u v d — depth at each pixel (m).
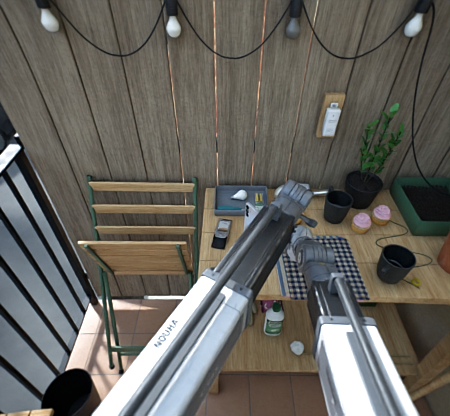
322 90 1.041
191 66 0.991
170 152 1.197
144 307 1.873
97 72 1.006
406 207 1.174
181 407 0.385
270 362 1.431
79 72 1.016
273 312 1.399
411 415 0.412
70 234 1.502
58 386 1.415
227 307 0.483
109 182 1.262
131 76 1.013
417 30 0.892
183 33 0.931
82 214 1.416
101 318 1.826
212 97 1.055
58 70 1.004
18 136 1.181
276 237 0.607
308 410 1.524
